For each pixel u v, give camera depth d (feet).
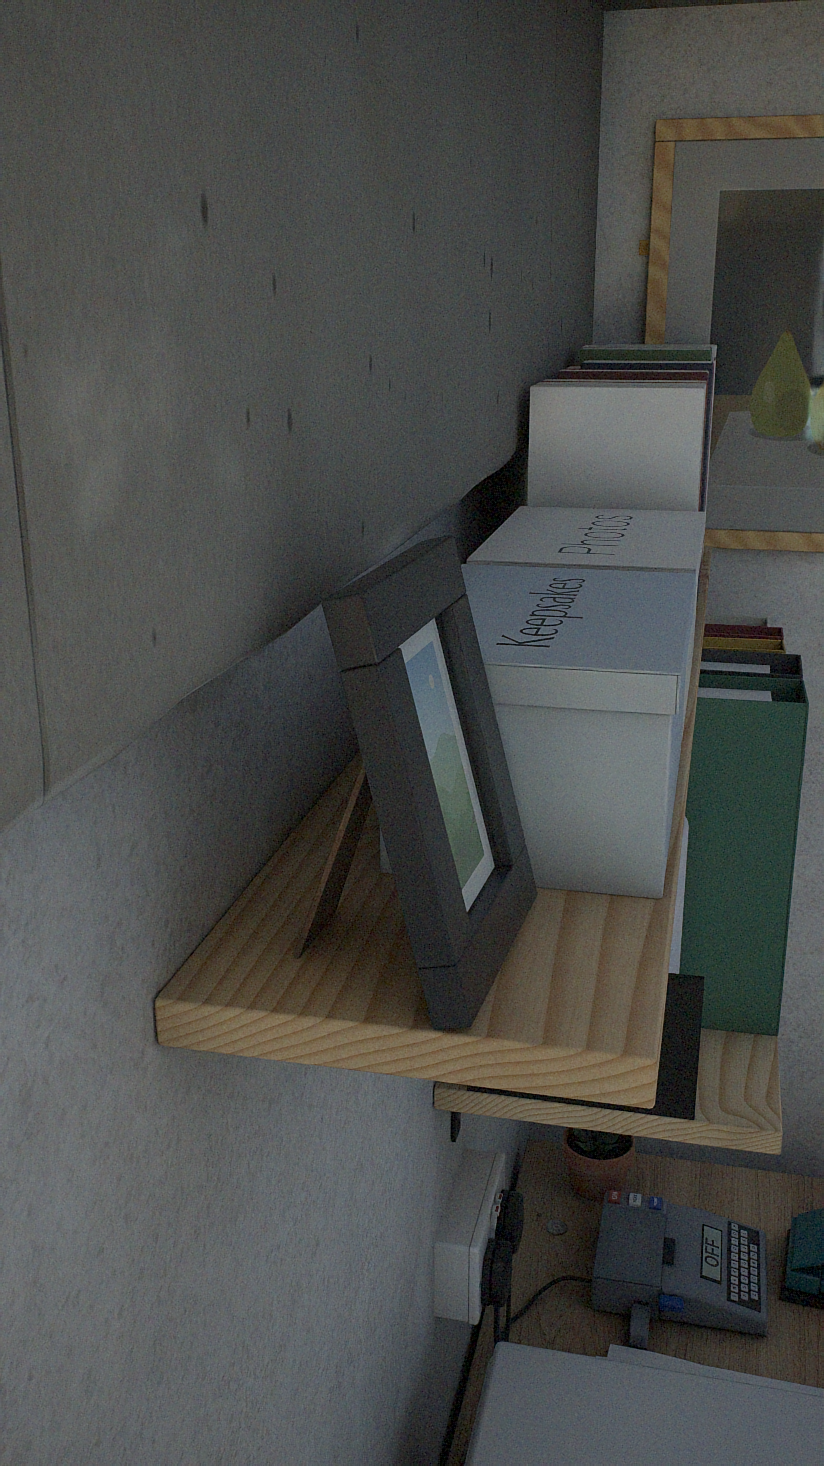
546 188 3.552
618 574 2.513
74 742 1.122
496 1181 4.154
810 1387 4.431
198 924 1.873
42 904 1.422
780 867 3.764
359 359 1.892
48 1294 1.497
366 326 1.917
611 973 1.778
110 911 1.589
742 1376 4.464
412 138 2.105
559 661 1.928
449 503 2.585
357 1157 2.889
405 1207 3.438
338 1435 2.890
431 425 2.378
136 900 1.660
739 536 4.990
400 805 1.560
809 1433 3.407
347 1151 2.799
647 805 1.950
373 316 1.950
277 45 1.483
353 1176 2.865
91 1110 1.574
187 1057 1.866
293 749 2.248
